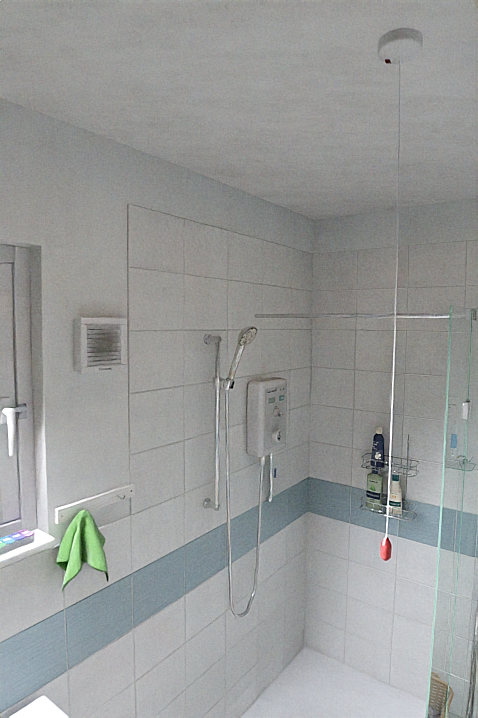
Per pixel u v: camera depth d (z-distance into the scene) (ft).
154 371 5.024
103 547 4.571
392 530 7.234
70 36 2.777
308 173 5.416
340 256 7.548
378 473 7.126
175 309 5.237
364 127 4.100
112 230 4.506
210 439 5.858
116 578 4.720
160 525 5.207
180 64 3.110
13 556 3.715
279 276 6.998
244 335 5.222
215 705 6.220
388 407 7.187
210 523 5.939
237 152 4.768
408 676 7.163
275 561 7.334
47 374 4.023
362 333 7.388
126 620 4.854
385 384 7.198
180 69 3.174
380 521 7.350
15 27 2.672
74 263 4.184
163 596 5.296
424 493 6.904
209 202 5.650
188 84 3.382
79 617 4.366
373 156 4.819
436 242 6.645
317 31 2.726
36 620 3.997
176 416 5.337
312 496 8.094
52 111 3.811
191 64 3.110
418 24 2.627
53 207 3.983
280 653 7.639
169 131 4.242
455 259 6.479
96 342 4.248
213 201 5.710
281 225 7.018
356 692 7.214
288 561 7.698
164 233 5.039
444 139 4.316
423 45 2.834
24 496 4.081
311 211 7.265
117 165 4.509
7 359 3.917
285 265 7.125
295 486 7.740
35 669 4.000
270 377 6.932
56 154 3.974
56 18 2.599
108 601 4.646
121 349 4.493
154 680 5.231
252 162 5.066
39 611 4.019
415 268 6.827
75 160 4.129
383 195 6.286
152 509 5.094
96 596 4.521
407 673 7.171
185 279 5.344
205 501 5.805
